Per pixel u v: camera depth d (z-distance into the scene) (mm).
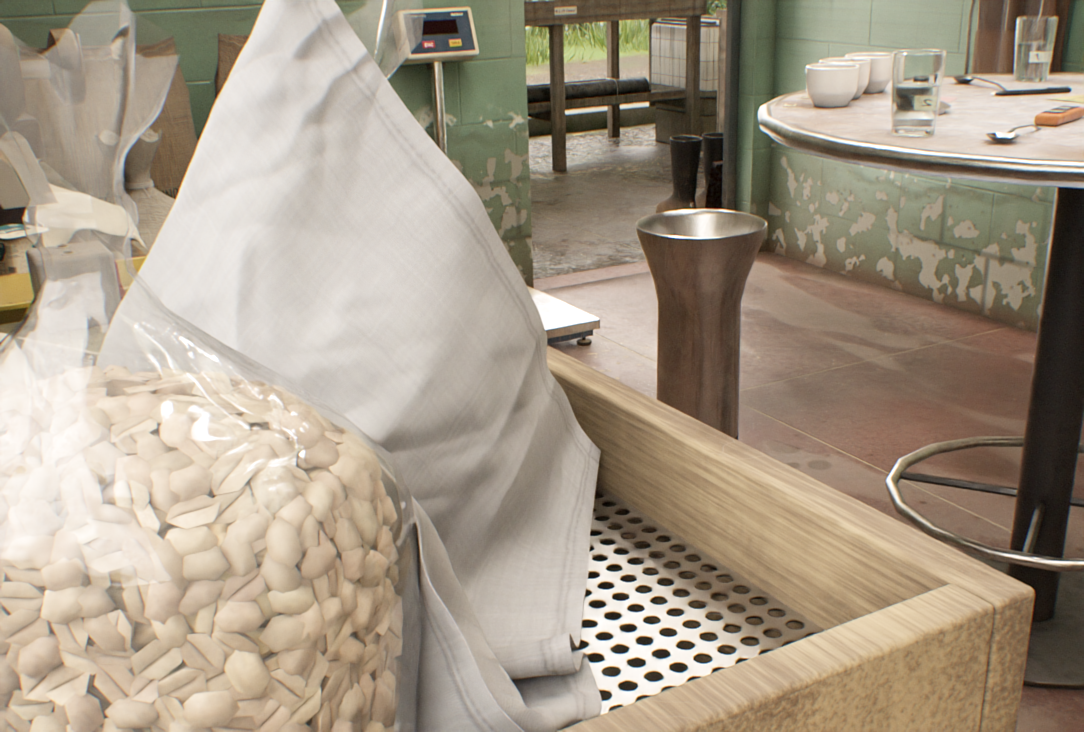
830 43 4326
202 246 367
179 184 3341
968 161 1540
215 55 3604
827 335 3842
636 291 4368
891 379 3452
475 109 4066
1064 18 3461
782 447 3017
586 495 467
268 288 359
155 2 3478
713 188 5159
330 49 363
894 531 368
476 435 397
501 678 338
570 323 3732
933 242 4102
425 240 378
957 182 3959
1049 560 1927
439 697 313
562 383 509
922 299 4187
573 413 468
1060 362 2025
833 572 384
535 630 393
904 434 3076
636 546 486
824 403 3290
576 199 5920
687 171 5251
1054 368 2033
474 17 3962
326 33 362
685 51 7050
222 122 362
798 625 405
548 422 439
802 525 392
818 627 395
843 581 380
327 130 363
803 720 301
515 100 4127
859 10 4173
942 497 2731
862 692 309
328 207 365
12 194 936
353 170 369
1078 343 2008
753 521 414
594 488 473
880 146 1628
